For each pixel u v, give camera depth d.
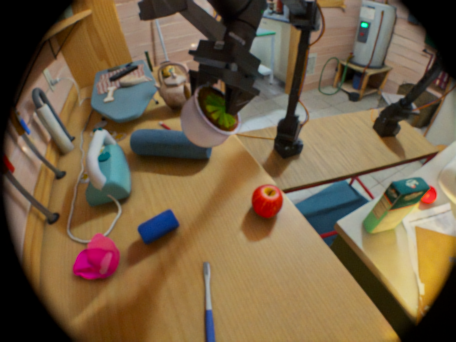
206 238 0.479
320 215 1.527
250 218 0.510
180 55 1.941
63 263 0.441
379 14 2.046
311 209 1.569
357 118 1.118
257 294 0.389
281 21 2.611
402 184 0.416
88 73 1.230
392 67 2.563
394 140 0.969
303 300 0.375
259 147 0.982
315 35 2.431
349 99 2.751
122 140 0.779
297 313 0.360
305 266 0.421
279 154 0.935
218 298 0.387
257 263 0.432
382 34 2.192
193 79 0.337
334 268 0.412
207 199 0.558
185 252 0.457
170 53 1.888
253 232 0.483
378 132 1.002
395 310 0.450
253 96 0.279
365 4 2.104
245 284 0.403
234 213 0.522
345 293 0.376
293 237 0.468
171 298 0.390
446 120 1.480
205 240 0.475
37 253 0.440
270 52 3.149
